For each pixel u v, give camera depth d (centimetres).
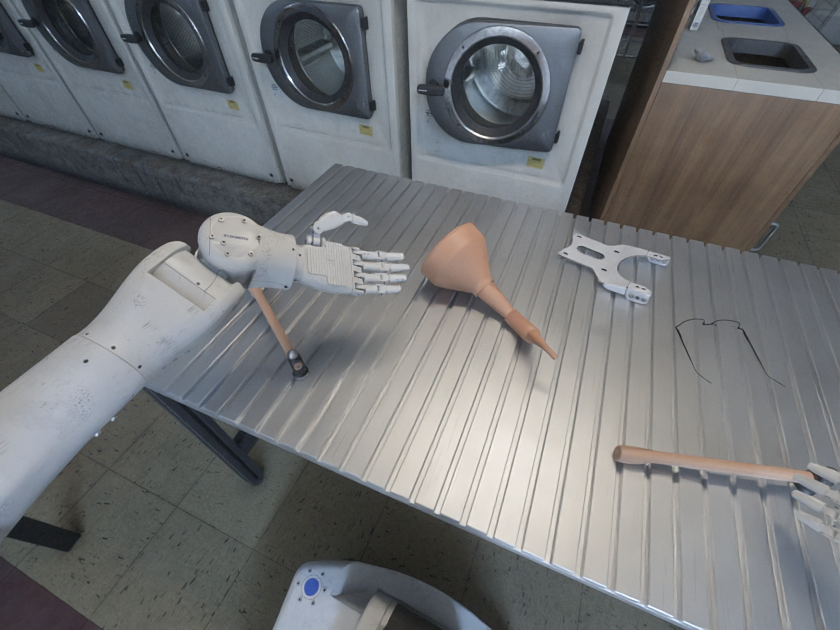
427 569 109.3
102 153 224.4
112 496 122.3
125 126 216.1
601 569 49.5
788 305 80.1
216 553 111.9
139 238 210.1
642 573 50.2
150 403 143.9
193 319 41.7
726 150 117.0
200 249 44.8
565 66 113.4
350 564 78.5
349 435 61.4
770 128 109.3
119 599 104.8
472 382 67.9
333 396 67.4
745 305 80.1
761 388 67.1
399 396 66.1
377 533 115.3
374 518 118.0
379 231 97.0
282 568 109.5
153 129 208.6
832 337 74.5
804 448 60.0
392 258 63.2
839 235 211.7
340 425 63.8
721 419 63.2
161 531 115.7
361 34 130.2
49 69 209.3
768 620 46.1
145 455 131.0
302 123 169.1
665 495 55.4
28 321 170.7
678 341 73.9
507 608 103.5
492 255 92.7
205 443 99.2
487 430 62.0
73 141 234.7
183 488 123.9
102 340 36.7
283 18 136.0
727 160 118.7
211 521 117.5
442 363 71.1
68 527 116.4
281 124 173.9
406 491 55.8
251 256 46.5
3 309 175.4
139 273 40.2
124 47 176.5
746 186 121.6
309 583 75.9
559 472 57.6
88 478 125.9
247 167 200.7
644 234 96.2
